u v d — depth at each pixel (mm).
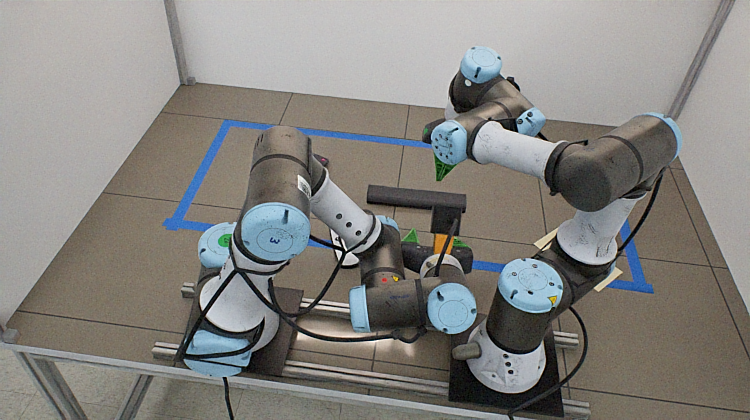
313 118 1515
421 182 1336
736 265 1144
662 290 1120
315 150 1412
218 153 1389
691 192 1346
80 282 1081
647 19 1340
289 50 1521
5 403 1686
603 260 840
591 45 1400
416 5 1393
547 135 1497
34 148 1027
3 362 1785
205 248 842
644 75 1433
